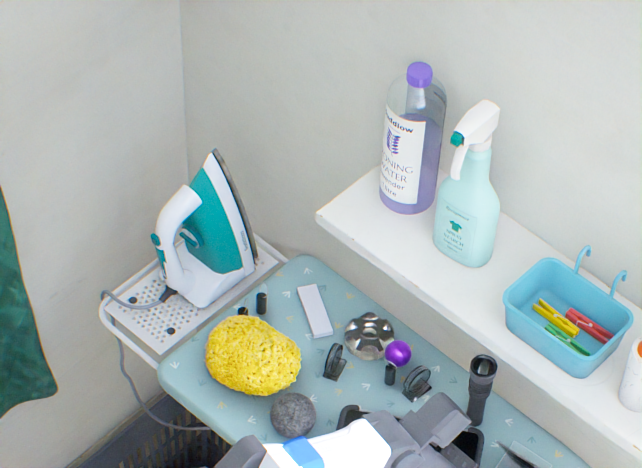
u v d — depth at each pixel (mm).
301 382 2511
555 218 2211
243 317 2450
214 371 2447
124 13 2436
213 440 3344
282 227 2740
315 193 2600
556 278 2172
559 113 2071
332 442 2011
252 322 2446
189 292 2604
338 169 2510
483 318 2167
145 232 2859
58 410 2986
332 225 2245
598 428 2098
